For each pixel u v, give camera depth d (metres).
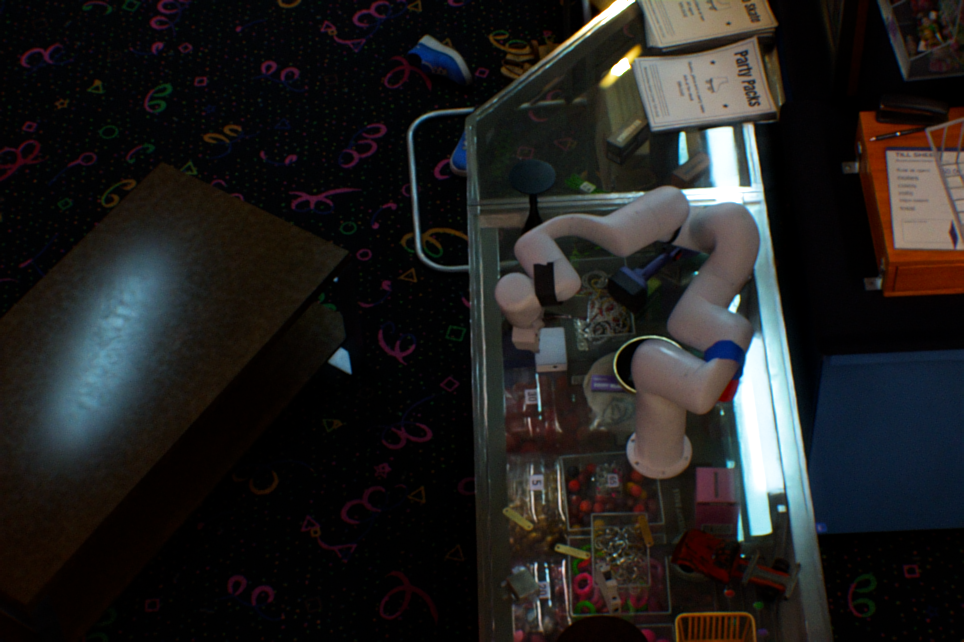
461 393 5.276
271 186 5.781
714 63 4.612
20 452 4.663
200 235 5.071
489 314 4.196
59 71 6.126
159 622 4.873
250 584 4.930
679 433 3.840
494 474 3.937
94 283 4.984
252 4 6.281
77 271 5.012
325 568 4.950
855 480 4.664
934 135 4.189
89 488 4.590
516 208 4.375
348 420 5.236
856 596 4.834
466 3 6.241
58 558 4.473
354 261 5.585
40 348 4.859
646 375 3.704
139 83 6.077
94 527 4.521
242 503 5.084
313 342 5.197
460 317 5.440
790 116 4.395
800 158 4.313
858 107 4.402
